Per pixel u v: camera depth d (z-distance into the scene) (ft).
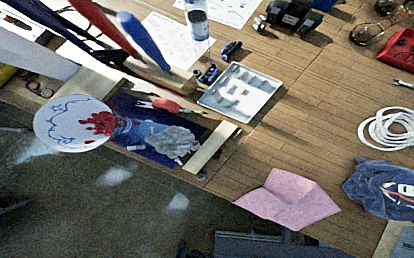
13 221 3.836
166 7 1.035
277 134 0.991
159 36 1.023
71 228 3.825
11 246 3.806
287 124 0.994
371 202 0.829
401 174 0.740
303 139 0.989
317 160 0.982
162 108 0.800
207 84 1.008
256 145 0.987
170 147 0.938
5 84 1.010
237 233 3.678
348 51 1.017
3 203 3.859
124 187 3.873
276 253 1.743
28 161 3.910
